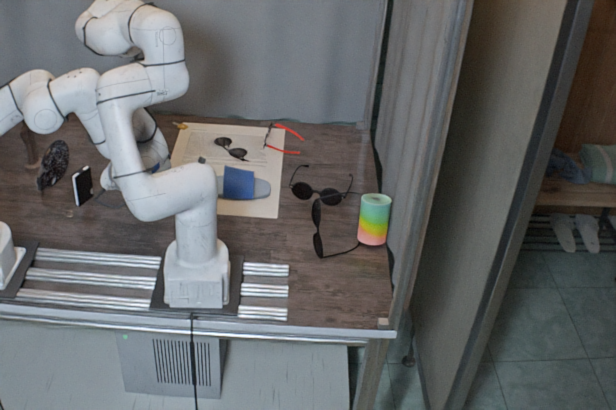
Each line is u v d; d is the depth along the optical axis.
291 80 1.938
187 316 1.345
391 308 1.336
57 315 1.334
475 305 1.684
